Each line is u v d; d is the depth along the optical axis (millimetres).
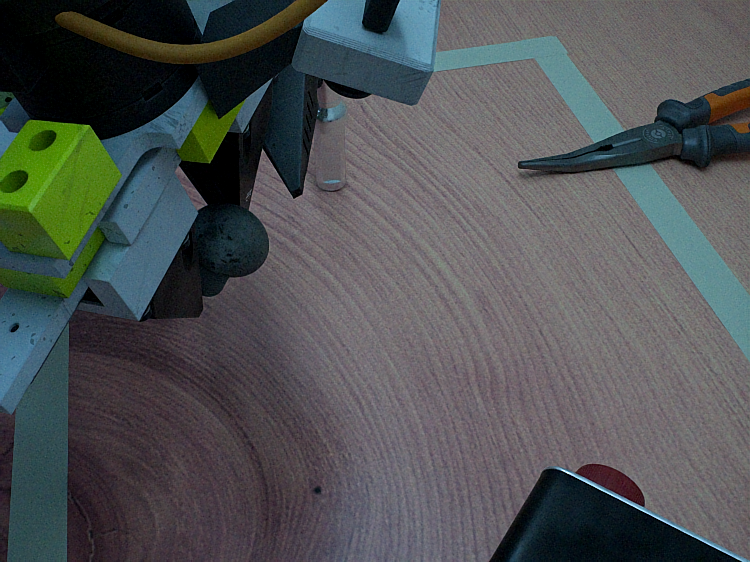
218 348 502
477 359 496
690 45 724
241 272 331
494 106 665
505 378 487
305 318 518
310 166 616
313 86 385
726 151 608
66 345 504
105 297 263
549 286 535
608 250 557
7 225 226
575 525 353
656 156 612
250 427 465
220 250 326
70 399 478
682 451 454
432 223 575
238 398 478
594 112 659
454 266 547
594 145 613
